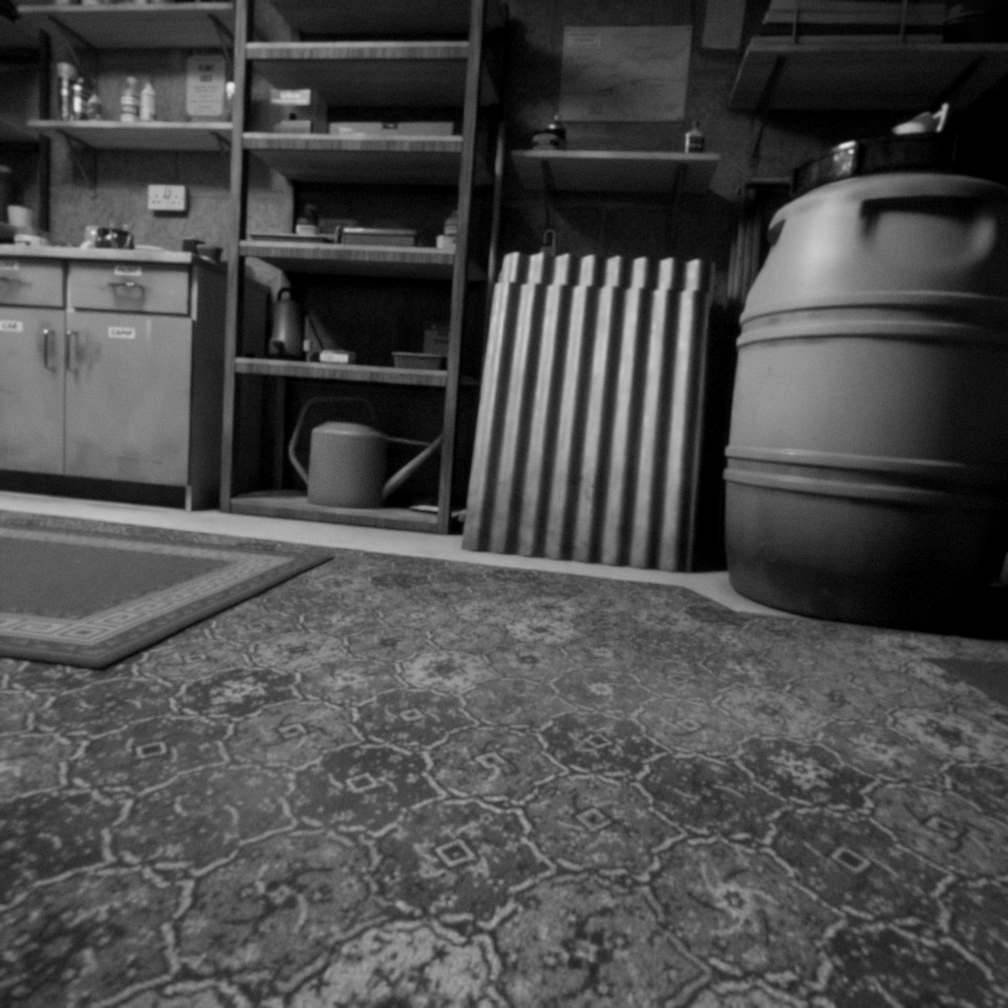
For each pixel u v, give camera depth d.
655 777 0.718
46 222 2.725
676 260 2.042
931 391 1.313
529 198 2.455
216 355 2.328
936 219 1.329
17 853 0.526
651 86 2.354
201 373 2.254
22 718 0.742
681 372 1.961
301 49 2.106
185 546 1.658
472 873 0.543
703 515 2.462
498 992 0.431
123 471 2.266
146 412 2.234
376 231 2.156
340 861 0.545
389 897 0.509
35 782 0.623
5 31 2.539
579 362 1.996
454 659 1.028
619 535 1.888
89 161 2.699
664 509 1.903
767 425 1.490
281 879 0.519
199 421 2.267
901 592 1.375
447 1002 0.421
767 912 0.524
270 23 2.538
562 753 0.756
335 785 0.656
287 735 0.749
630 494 1.917
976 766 0.801
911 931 0.515
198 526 2.007
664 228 2.395
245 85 2.147
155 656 0.950
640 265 2.059
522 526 1.944
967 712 0.971
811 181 1.492
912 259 1.313
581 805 0.654
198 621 1.107
